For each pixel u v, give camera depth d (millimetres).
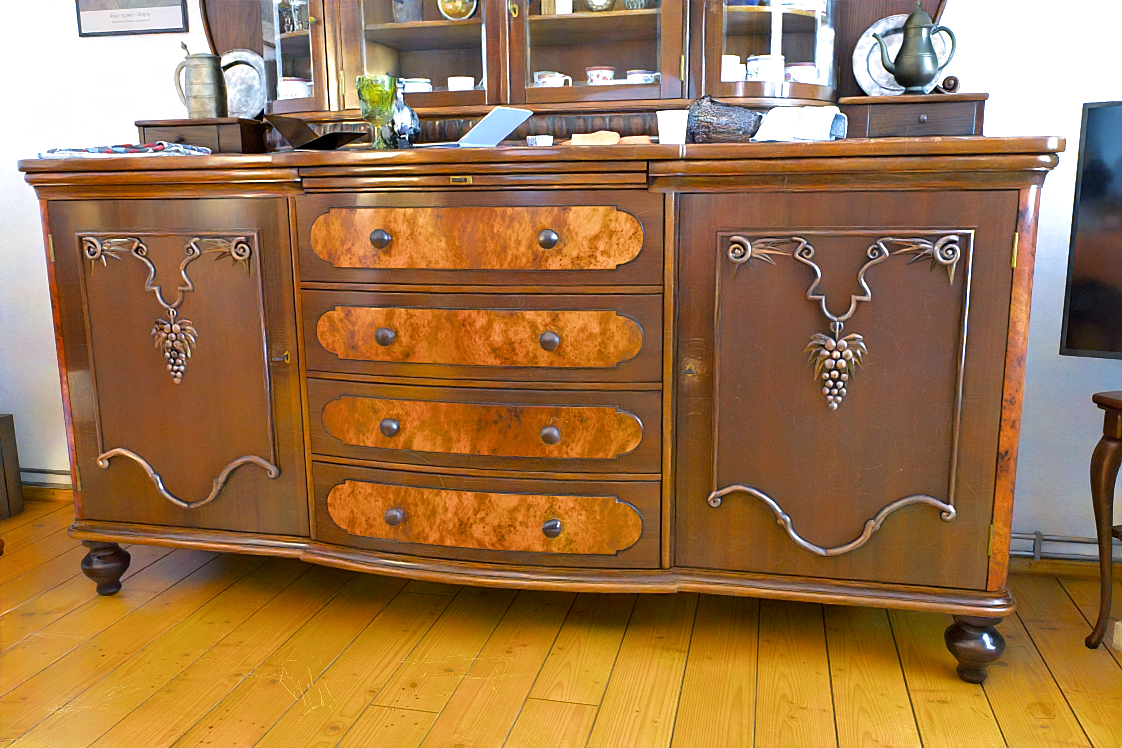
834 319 1701
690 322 1776
